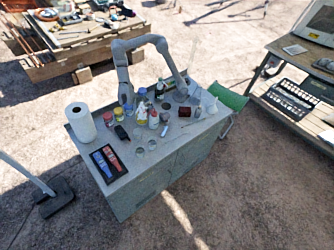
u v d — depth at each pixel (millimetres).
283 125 2133
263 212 1744
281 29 3680
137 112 1183
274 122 2363
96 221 1600
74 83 2483
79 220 1597
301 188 1905
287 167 2022
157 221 1632
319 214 1790
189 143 1254
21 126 2068
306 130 2053
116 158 1057
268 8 4143
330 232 1726
